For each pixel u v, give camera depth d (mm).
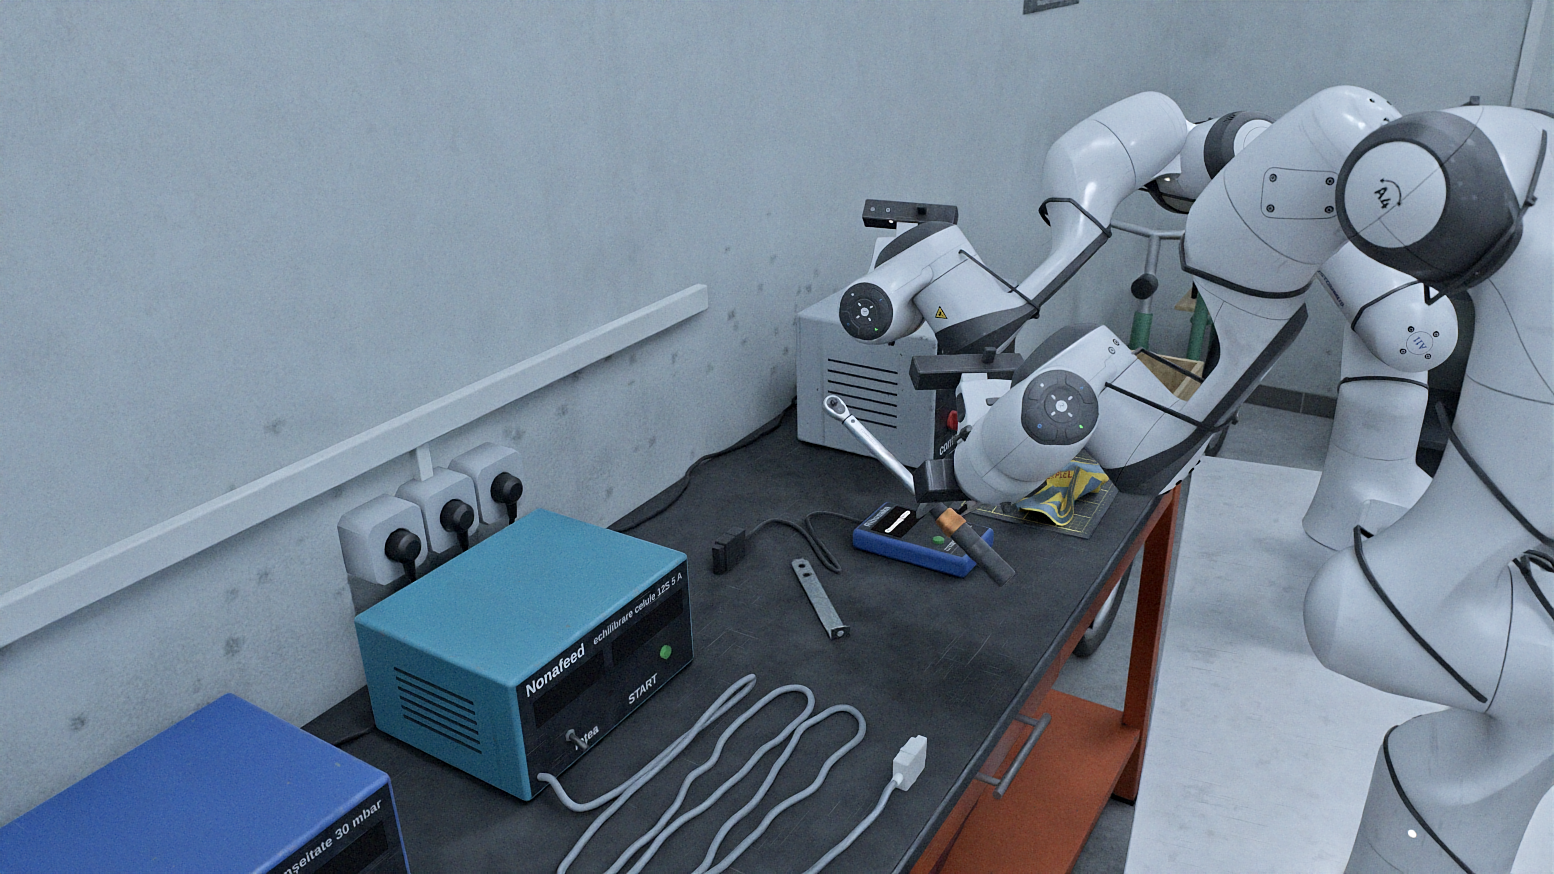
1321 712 1271
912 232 1367
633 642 1299
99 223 1033
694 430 1934
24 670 1053
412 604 1270
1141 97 1406
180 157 1085
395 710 1270
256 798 988
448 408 1418
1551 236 719
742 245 1947
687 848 1142
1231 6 3902
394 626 1231
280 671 1305
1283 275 895
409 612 1255
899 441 1900
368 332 1317
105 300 1052
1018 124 2921
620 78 1599
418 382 1397
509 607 1261
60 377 1030
